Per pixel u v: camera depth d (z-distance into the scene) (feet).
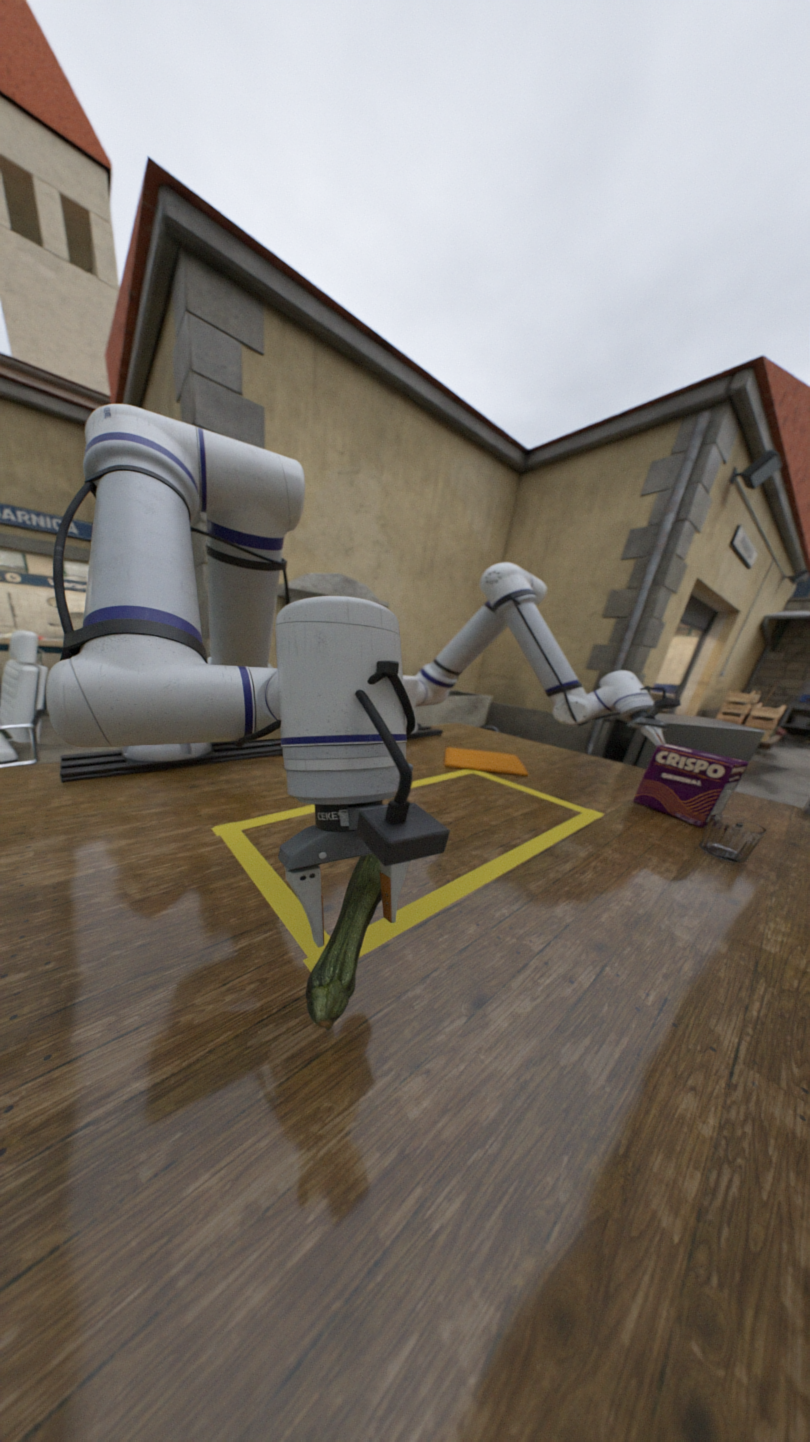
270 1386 0.545
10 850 1.771
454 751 4.176
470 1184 0.771
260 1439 0.508
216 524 2.001
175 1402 0.528
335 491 8.879
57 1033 0.993
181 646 1.101
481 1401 0.546
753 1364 0.593
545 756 4.419
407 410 9.244
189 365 6.528
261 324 6.920
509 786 3.252
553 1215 0.737
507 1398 0.550
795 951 1.520
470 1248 0.687
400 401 9.057
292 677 0.839
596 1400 0.554
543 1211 0.741
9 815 2.090
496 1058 1.019
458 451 10.579
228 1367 0.556
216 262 6.202
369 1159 0.796
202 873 1.714
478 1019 1.125
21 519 11.410
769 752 15.983
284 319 7.129
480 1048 1.042
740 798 3.435
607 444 10.330
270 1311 0.606
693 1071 1.026
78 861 1.729
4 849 1.775
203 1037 1.012
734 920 1.685
